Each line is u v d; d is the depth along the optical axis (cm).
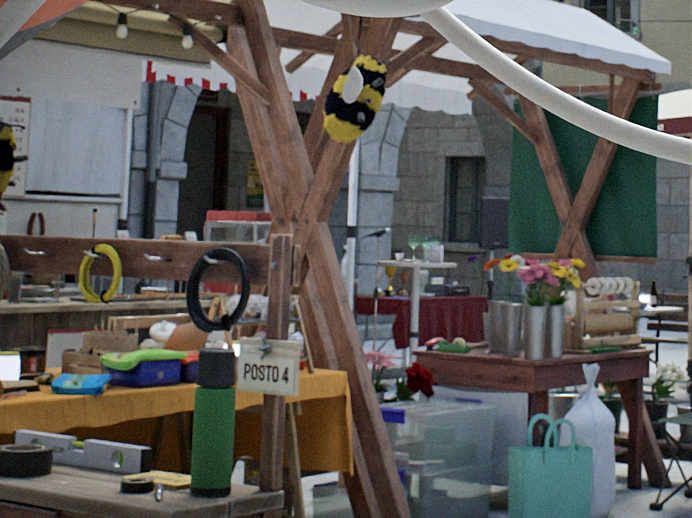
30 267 343.8
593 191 870.8
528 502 687.5
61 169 1082.2
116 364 528.8
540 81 49.6
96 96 645.8
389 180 1805.6
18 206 1049.2
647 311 1250.6
